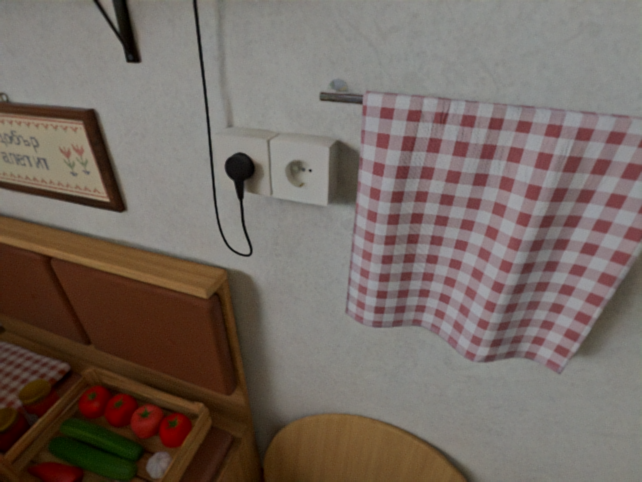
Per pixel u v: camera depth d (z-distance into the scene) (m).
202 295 0.576
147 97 0.507
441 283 0.466
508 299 0.407
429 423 0.701
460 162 0.363
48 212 0.741
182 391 0.897
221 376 0.715
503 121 0.329
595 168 0.326
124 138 0.563
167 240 0.661
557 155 0.324
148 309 0.669
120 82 0.508
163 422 0.752
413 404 0.685
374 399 0.716
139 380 0.949
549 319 0.431
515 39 0.336
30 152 0.641
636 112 0.334
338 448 0.794
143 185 0.605
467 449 0.707
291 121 0.457
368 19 0.368
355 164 0.460
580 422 0.571
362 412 0.755
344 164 0.465
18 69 0.558
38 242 0.678
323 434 0.793
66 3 0.468
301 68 0.417
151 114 0.521
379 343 0.624
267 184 0.474
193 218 0.608
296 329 0.677
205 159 0.533
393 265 0.453
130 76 0.498
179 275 0.600
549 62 0.337
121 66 0.494
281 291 0.634
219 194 0.561
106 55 0.492
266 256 0.600
